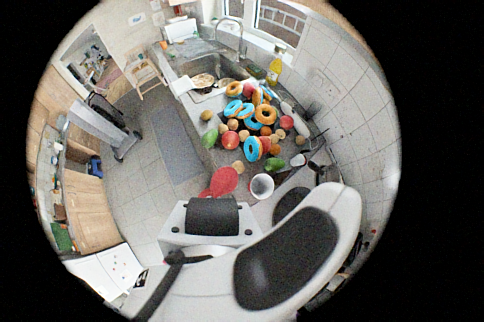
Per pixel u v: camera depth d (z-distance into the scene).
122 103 1.881
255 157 0.390
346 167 0.346
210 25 0.706
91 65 2.022
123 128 1.349
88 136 1.264
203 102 0.561
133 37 0.988
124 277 0.489
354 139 0.259
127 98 1.909
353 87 0.164
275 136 0.436
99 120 0.929
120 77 2.328
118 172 1.422
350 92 0.193
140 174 1.397
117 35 0.738
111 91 2.145
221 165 0.462
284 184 0.423
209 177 1.344
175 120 1.602
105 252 0.573
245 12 0.431
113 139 1.277
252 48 0.579
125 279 0.474
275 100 0.548
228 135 0.420
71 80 0.633
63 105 0.588
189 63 0.732
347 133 0.296
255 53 0.594
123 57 1.219
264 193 0.348
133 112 1.750
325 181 0.345
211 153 0.479
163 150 1.472
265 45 0.500
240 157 0.467
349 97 0.210
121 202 1.279
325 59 0.222
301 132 0.448
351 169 0.309
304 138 0.431
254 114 0.485
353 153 0.282
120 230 1.136
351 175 0.312
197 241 0.062
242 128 0.502
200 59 0.739
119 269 0.545
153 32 1.121
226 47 0.764
